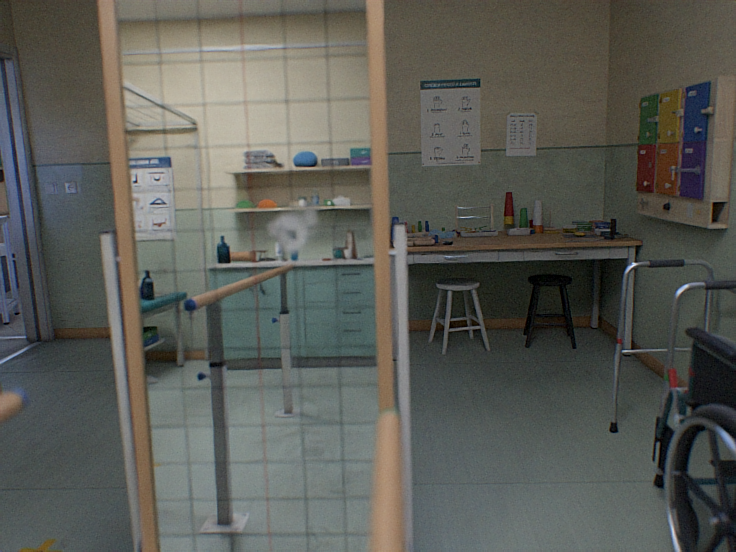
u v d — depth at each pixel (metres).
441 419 3.141
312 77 1.499
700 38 3.071
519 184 4.555
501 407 3.266
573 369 3.804
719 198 2.834
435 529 2.212
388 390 1.581
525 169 4.534
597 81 4.407
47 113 4.583
